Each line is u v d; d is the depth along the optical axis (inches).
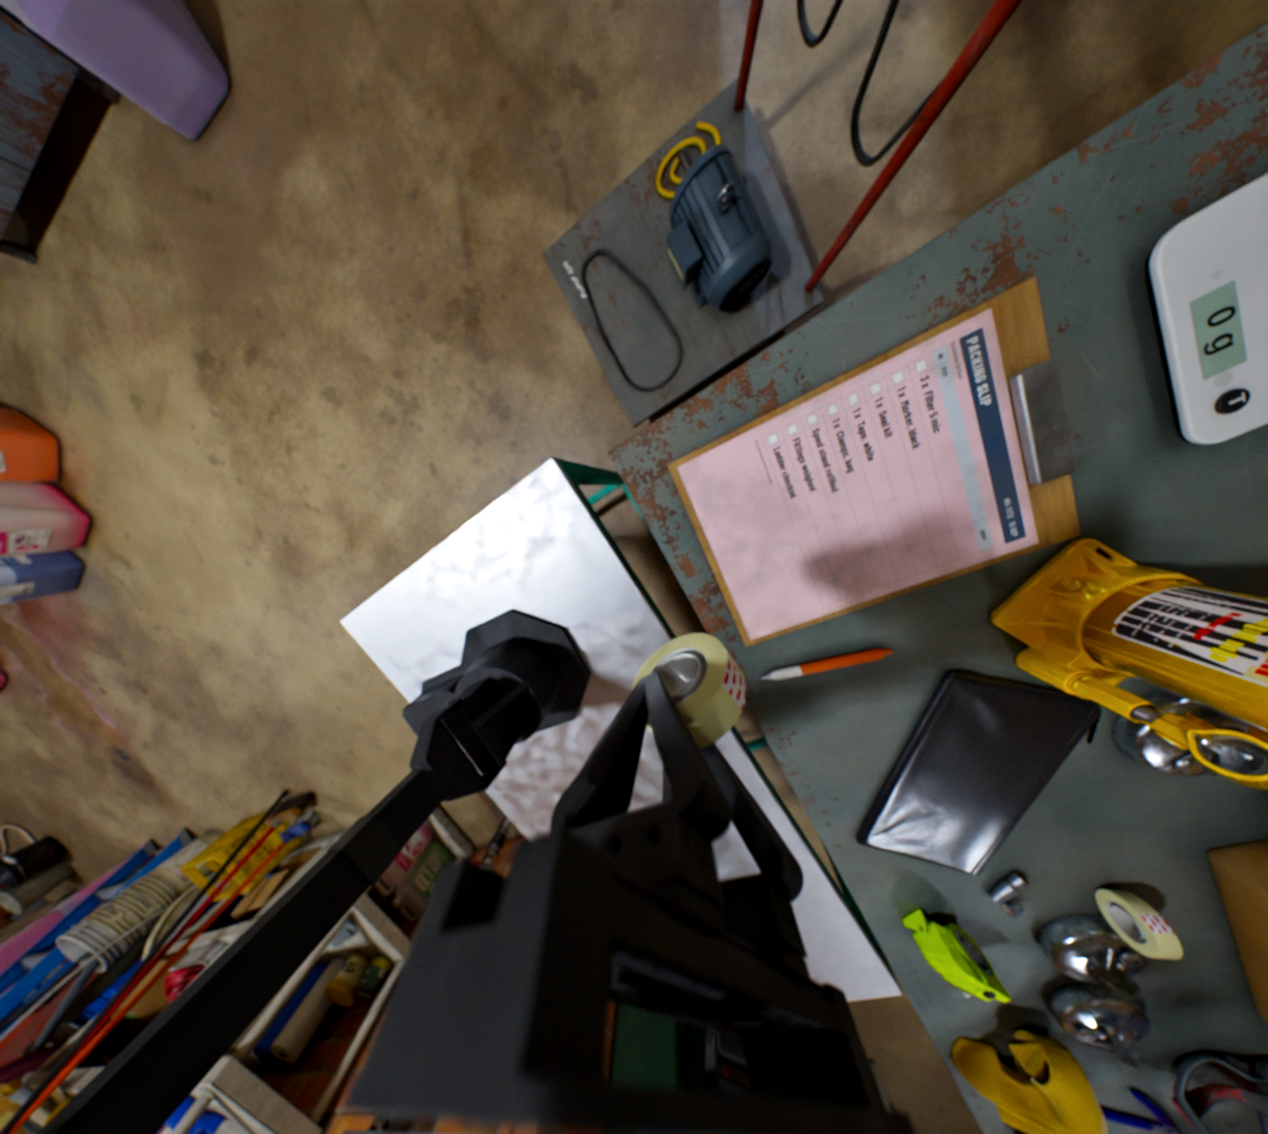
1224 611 8.69
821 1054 3.77
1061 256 9.60
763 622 14.03
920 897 17.29
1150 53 28.71
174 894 78.38
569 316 41.25
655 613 17.25
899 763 14.92
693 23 32.31
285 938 8.44
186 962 63.95
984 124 31.36
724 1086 17.37
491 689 15.68
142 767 86.03
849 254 35.55
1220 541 10.99
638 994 2.88
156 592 66.46
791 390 11.58
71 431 58.00
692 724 5.10
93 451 58.55
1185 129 8.58
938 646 13.38
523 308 41.76
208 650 69.14
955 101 31.22
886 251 35.03
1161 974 16.41
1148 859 14.71
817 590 13.29
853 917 21.32
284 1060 50.75
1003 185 32.34
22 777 97.38
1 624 77.30
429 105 37.25
